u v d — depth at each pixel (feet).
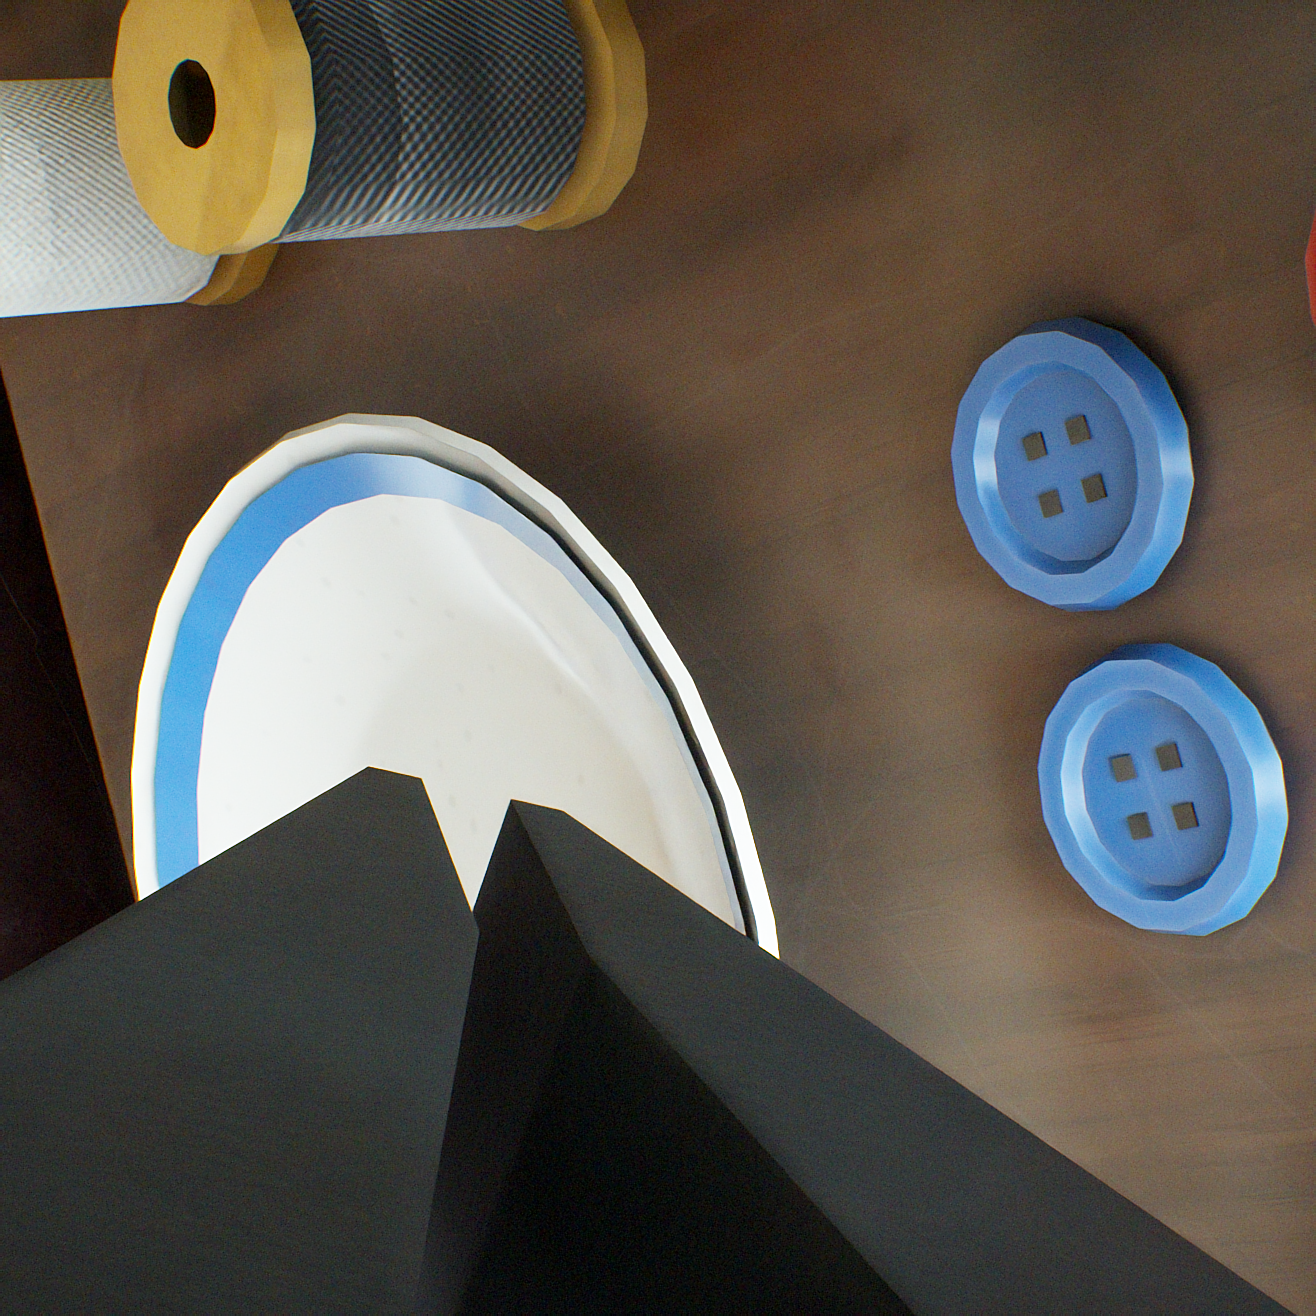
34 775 1.398
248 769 1.079
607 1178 0.201
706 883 0.888
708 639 0.926
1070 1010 0.832
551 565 0.911
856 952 0.897
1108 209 0.776
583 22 0.903
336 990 0.185
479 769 1.002
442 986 0.193
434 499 0.952
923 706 0.858
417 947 0.201
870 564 0.865
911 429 0.844
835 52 0.843
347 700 1.051
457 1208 0.240
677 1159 0.189
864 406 0.857
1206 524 0.768
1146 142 0.763
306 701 1.058
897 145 0.831
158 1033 0.167
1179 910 0.776
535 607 0.937
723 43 0.878
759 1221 0.175
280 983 0.183
